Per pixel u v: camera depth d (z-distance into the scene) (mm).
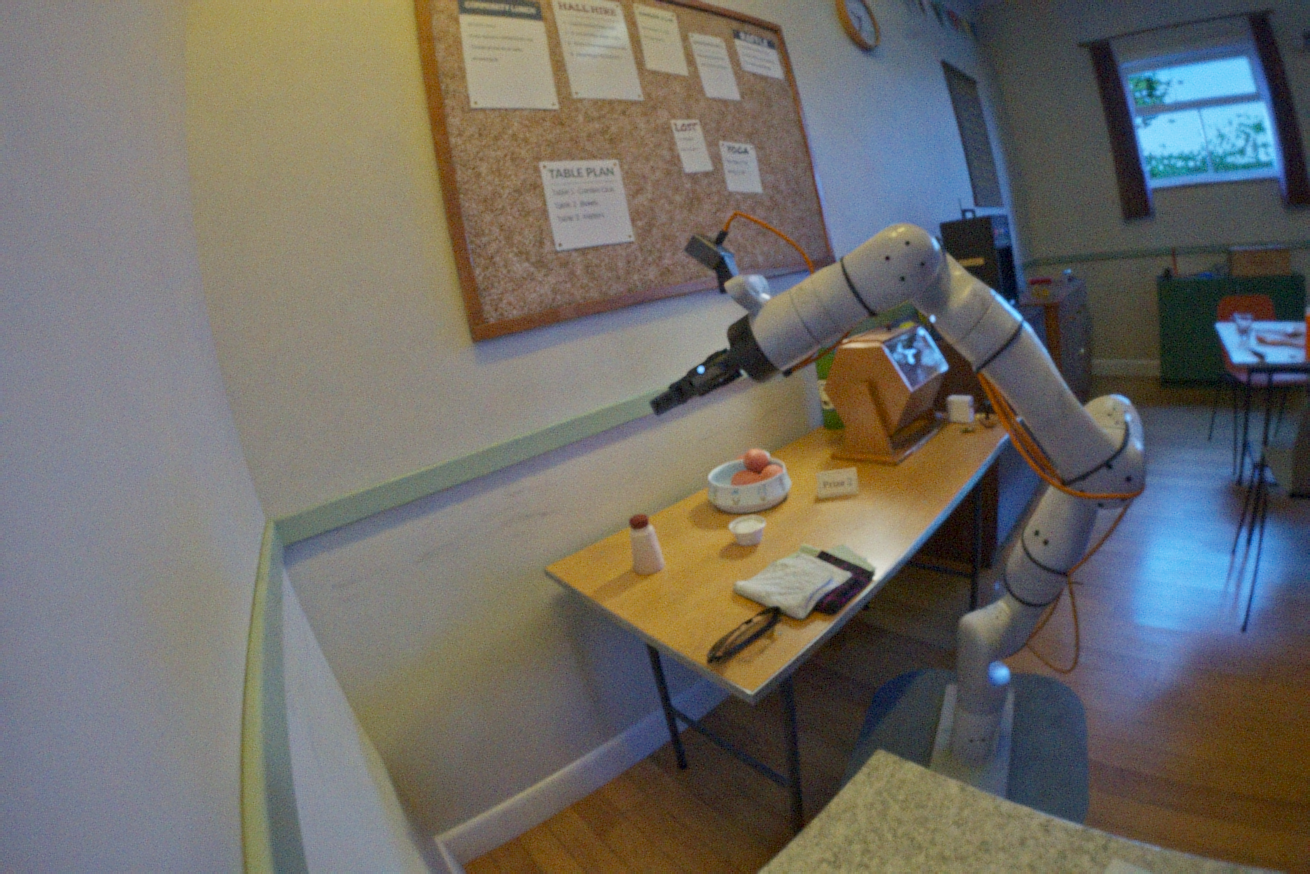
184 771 163
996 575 1656
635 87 1229
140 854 92
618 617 860
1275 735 517
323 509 845
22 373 136
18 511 113
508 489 1082
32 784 61
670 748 1307
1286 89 1483
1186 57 2099
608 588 961
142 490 265
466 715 1014
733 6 1465
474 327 1009
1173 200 2561
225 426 671
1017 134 3409
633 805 1123
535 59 1064
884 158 2002
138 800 112
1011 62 3214
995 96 3225
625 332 1247
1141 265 2911
